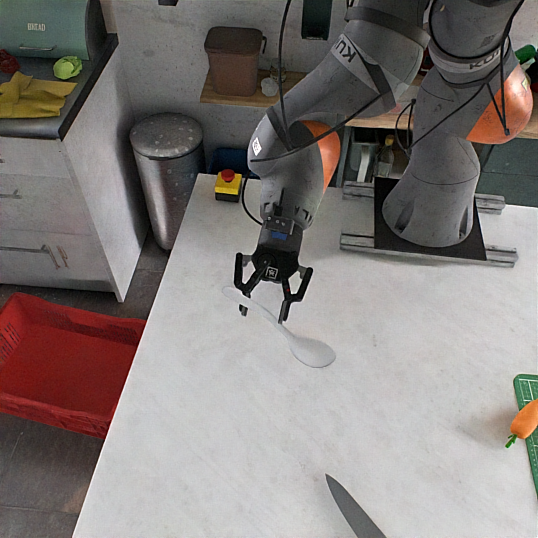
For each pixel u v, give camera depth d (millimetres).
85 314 1932
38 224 1838
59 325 2058
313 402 1054
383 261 1312
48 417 1803
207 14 1801
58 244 1918
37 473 1726
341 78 759
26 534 1604
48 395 1894
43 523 1626
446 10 797
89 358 1999
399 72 745
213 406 1043
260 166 834
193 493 934
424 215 1241
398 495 941
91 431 1808
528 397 1073
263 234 836
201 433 1006
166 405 1042
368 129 1932
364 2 739
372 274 1282
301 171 830
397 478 961
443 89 1036
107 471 955
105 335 2028
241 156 2238
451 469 974
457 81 918
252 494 936
